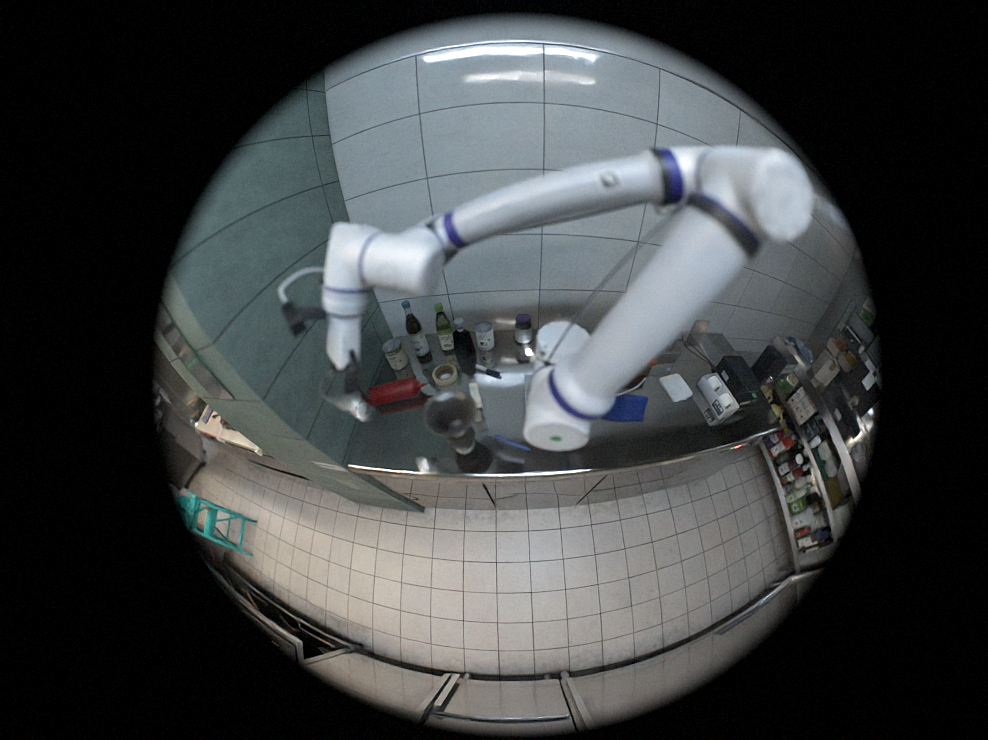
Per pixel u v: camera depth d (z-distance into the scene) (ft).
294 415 1.619
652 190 0.919
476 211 1.206
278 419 1.453
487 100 1.383
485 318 3.617
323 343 2.080
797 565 1.796
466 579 3.539
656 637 2.327
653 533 3.945
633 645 2.317
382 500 3.671
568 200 1.075
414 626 2.723
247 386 1.097
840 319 2.162
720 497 4.178
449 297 3.298
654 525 4.061
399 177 1.957
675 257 0.834
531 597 3.306
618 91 1.199
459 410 2.204
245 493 3.839
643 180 0.887
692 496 4.350
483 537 4.145
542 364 2.090
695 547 3.528
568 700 1.164
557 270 3.038
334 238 0.989
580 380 1.481
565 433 1.739
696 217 0.698
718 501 4.124
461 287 3.188
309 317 1.092
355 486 2.966
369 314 3.016
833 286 2.298
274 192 0.984
